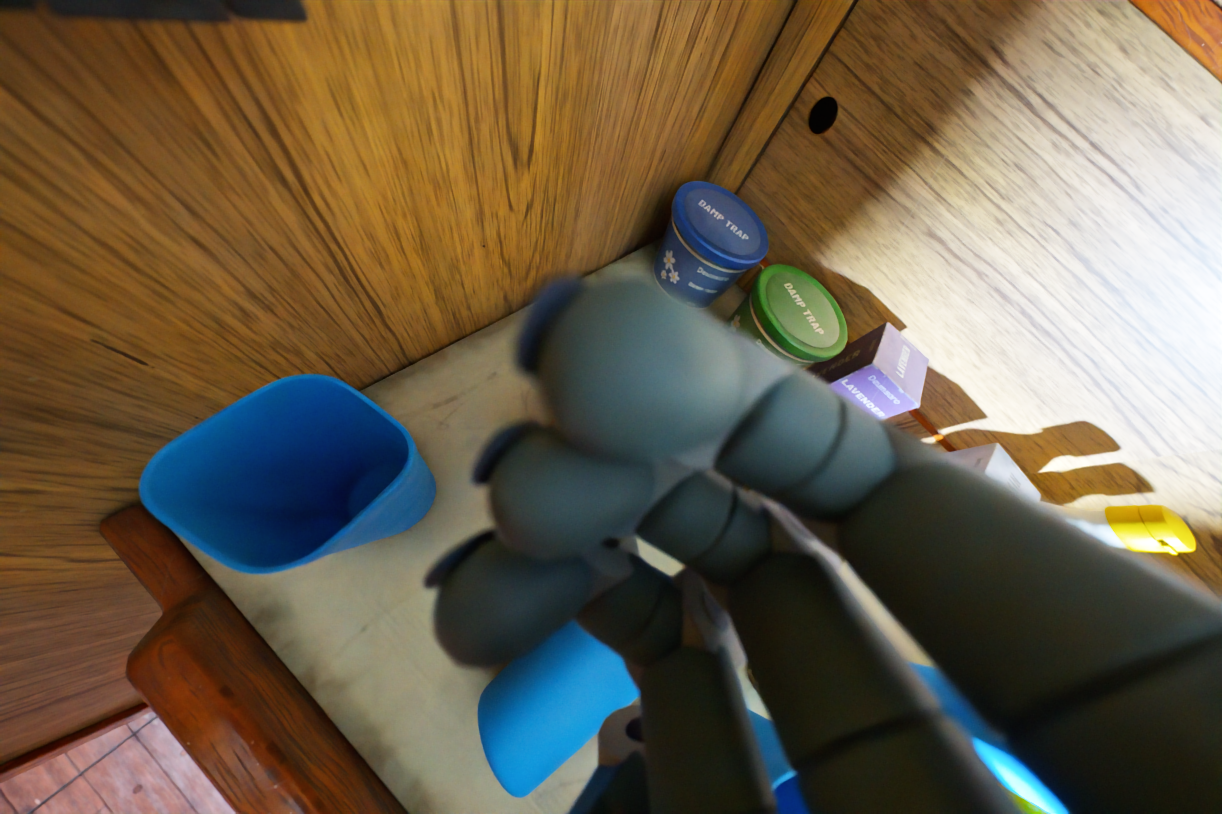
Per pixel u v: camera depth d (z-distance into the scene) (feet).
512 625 0.174
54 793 1.846
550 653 0.515
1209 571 0.933
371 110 0.377
